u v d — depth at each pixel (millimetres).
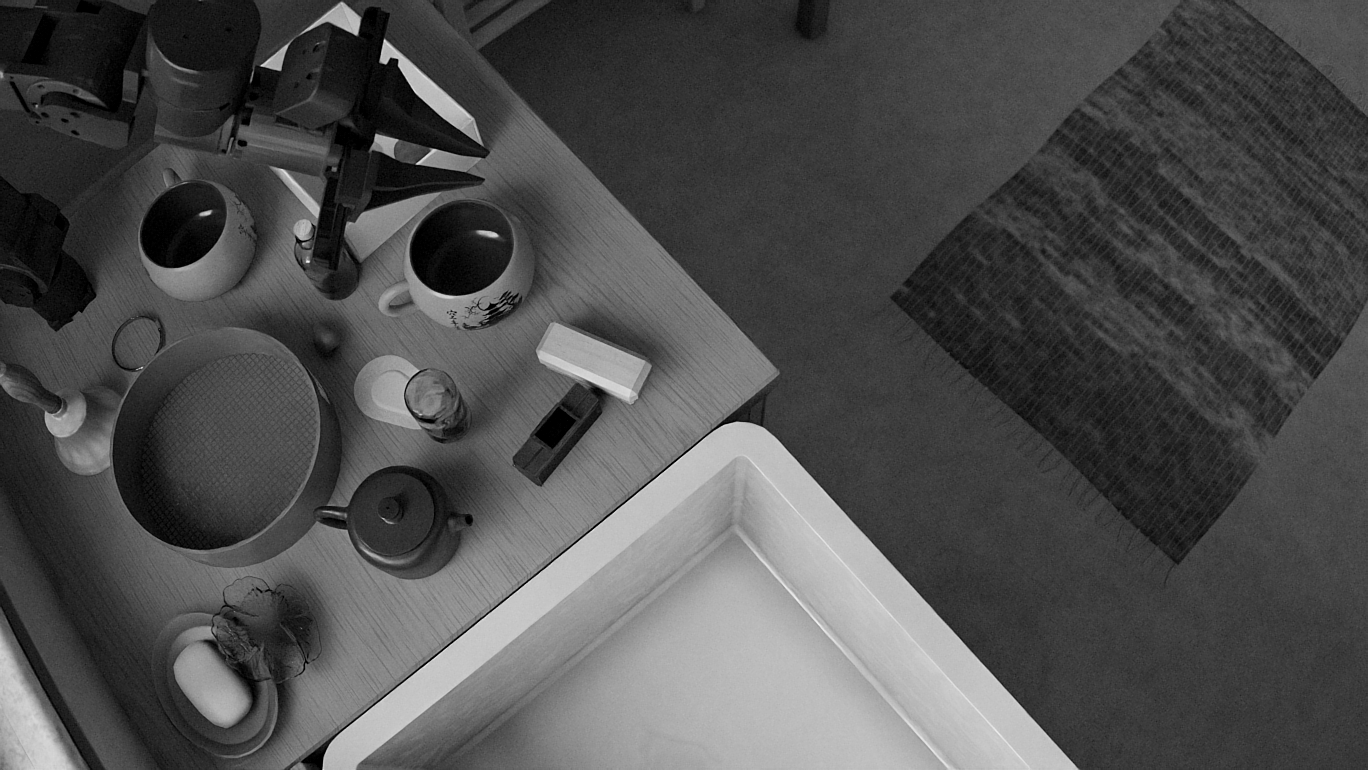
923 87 2068
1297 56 2096
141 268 957
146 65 548
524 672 956
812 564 944
